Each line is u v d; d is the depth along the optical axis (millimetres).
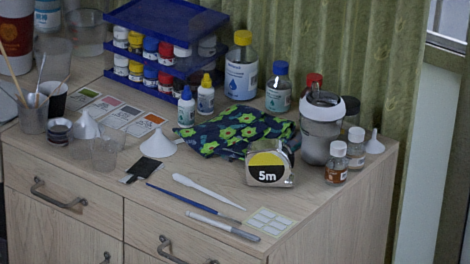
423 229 2661
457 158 2477
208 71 2522
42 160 2261
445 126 2519
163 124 2349
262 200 2147
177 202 2132
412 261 2716
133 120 2357
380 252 2445
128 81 2456
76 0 2806
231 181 2194
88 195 2223
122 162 2232
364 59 2373
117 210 2193
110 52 2586
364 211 2308
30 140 2283
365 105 2363
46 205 2309
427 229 2655
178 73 2366
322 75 2400
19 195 2343
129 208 2172
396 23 2233
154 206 2131
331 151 2167
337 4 2343
